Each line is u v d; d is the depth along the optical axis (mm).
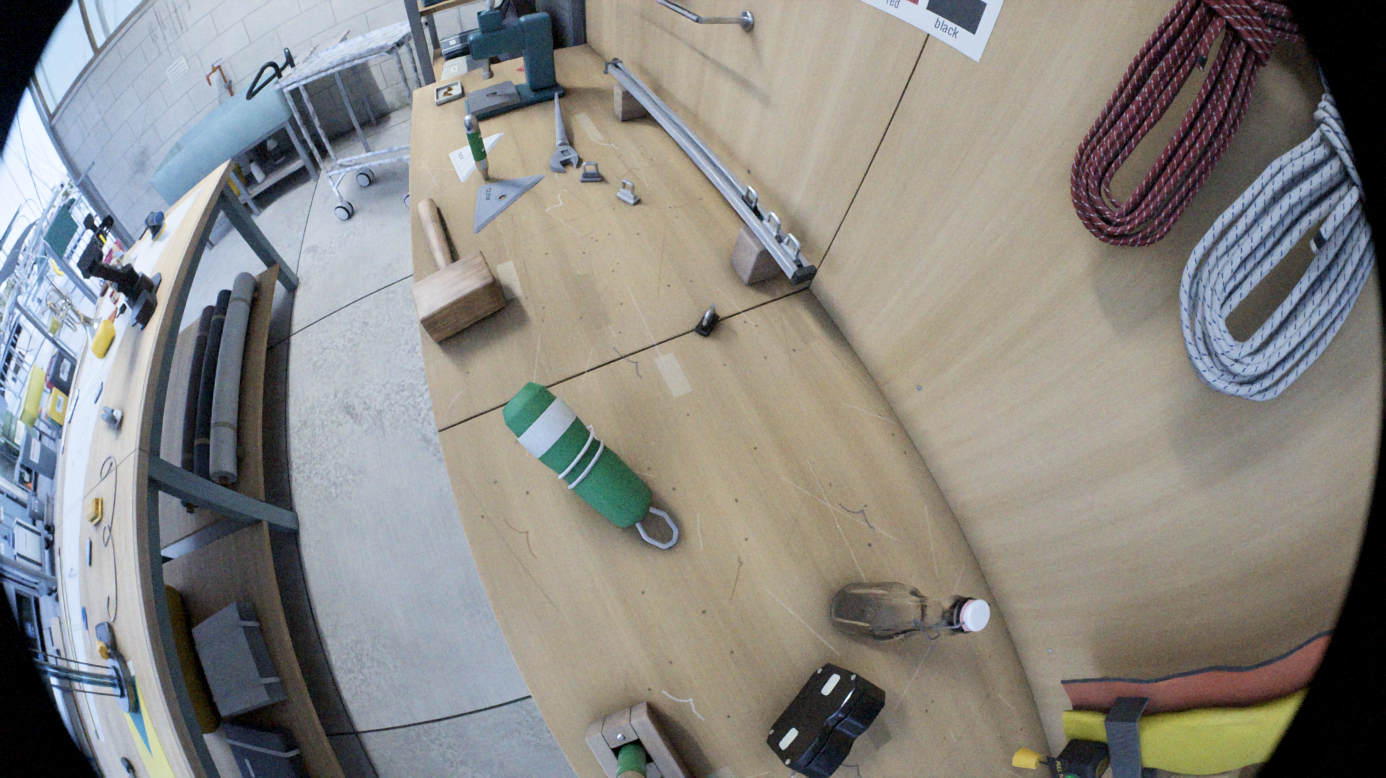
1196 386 133
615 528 423
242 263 1574
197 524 749
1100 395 229
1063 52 149
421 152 712
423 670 913
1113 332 205
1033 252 260
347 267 1597
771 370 530
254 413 1004
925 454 478
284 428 1200
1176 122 91
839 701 277
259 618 688
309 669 797
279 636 685
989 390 355
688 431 483
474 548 395
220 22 772
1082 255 215
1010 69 201
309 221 1743
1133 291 178
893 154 362
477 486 427
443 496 1195
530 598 378
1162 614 147
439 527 1146
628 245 609
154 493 409
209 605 627
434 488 1203
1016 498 345
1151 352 172
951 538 437
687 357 528
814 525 440
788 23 389
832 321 577
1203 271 96
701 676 355
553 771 816
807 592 404
